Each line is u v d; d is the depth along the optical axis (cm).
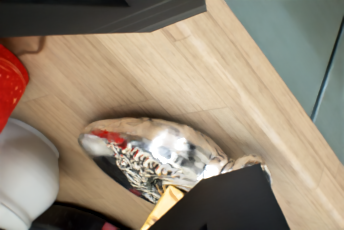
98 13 5.8
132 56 23.8
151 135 25.3
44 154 36.1
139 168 25.9
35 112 34.6
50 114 33.7
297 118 25.8
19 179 33.9
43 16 5.2
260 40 27.9
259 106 23.5
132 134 25.8
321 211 28.0
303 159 25.8
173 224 6.5
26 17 5.1
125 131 26.3
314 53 32.1
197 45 21.2
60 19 5.5
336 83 33.9
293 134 25.4
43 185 35.3
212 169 24.9
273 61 28.6
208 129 26.2
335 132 33.0
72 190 45.5
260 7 28.3
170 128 25.5
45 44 26.5
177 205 7.1
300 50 30.9
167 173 24.7
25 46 27.6
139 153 25.2
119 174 29.5
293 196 28.0
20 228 35.5
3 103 28.0
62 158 39.7
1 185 33.4
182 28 20.7
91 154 30.3
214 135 26.4
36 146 35.8
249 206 6.1
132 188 30.5
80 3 5.3
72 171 41.2
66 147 37.3
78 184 43.3
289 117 25.3
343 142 33.7
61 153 38.9
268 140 24.5
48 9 5.0
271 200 6.1
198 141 25.3
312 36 32.2
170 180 24.7
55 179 36.6
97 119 31.0
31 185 34.5
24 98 33.5
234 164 23.9
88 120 31.7
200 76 22.7
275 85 24.7
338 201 28.1
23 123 36.8
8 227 35.6
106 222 45.0
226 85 22.5
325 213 28.0
